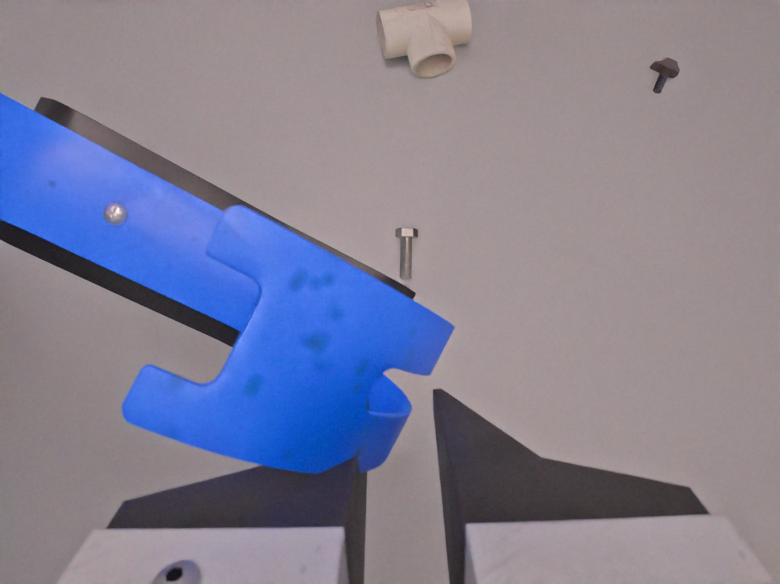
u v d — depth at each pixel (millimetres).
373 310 84
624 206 449
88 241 163
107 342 416
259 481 85
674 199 452
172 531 71
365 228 438
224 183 439
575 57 470
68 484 398
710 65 474
